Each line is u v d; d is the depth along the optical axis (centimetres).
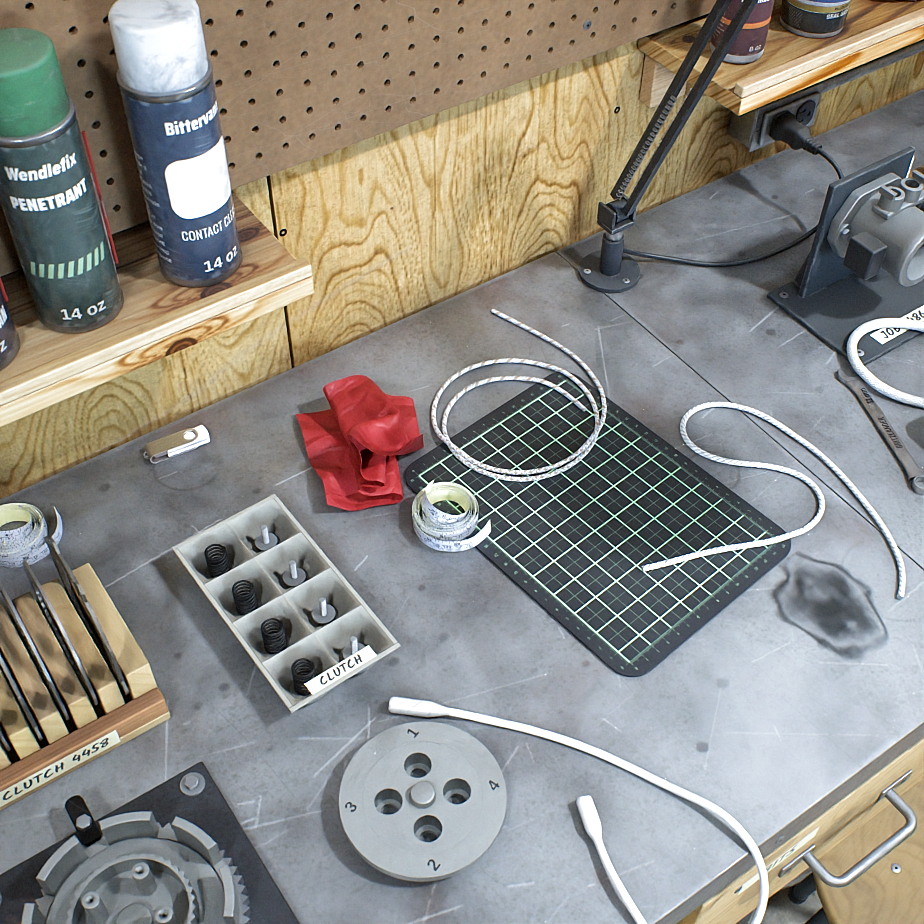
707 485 111.0
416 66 103.5
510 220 127.4
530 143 121.7
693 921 92.9
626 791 91.1
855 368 120.3
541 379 119.4
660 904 85.3
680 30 120.6
